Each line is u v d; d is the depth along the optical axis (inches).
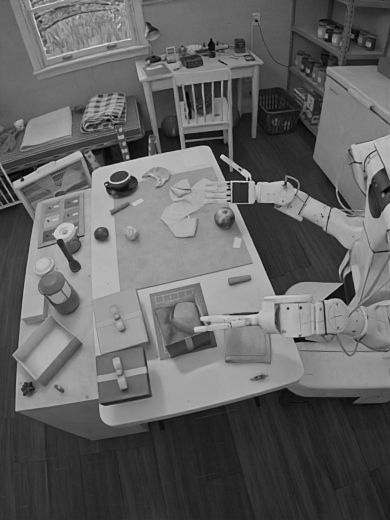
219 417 58.56
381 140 25.77
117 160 112.52
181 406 33.53
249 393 33.88
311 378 47.64
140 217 51.77
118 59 99.93
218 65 91.36
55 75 98.17
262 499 48.47
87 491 50.59
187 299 38.35
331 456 51.80
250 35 103.07
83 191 60.12
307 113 111.68
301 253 81.36
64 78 100.39
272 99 123.23
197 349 37.51
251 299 41.26
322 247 82.05
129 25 93.37
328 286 57.70
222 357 36.77
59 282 39.65
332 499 46.97
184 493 50.11
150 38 92.09
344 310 28.36
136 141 120.21
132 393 30.97
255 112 107.04
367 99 66.90
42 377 36.00
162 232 49.35
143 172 59.48
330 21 96.21
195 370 36.02
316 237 84.27
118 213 52.80
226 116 92.43
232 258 45.33
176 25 95.61
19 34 84.24
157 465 53.52
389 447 51.11
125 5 87.86
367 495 46.41
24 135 97.53
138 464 53.73
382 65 74.19
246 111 127.62
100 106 100.31
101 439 56.86
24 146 92.57
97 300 39.80
